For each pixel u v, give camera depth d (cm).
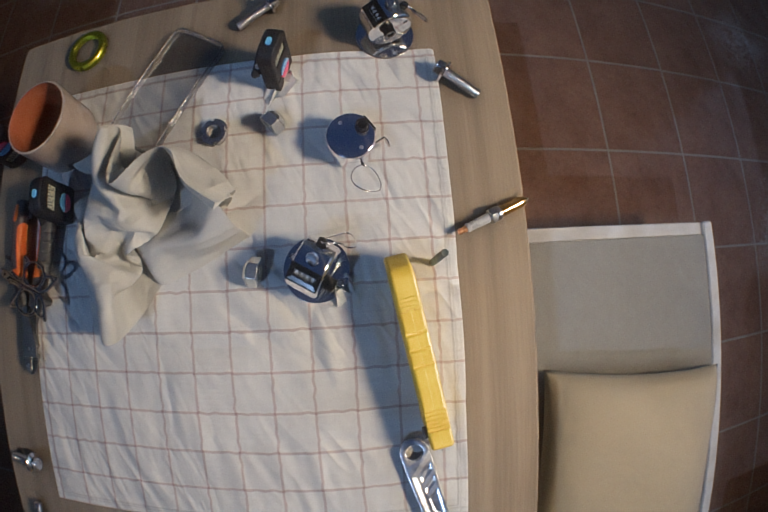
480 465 41.8
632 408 74.3
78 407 41.4
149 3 127.9
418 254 43.9
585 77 127.0
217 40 46.3
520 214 44.6
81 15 127.6
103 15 127.5
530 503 41.4
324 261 38.4
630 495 70.9
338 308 43.1
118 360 42.2
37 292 40.0
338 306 43.1
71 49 45.2
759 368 117.7
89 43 46.2
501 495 41.5
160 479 40.9
